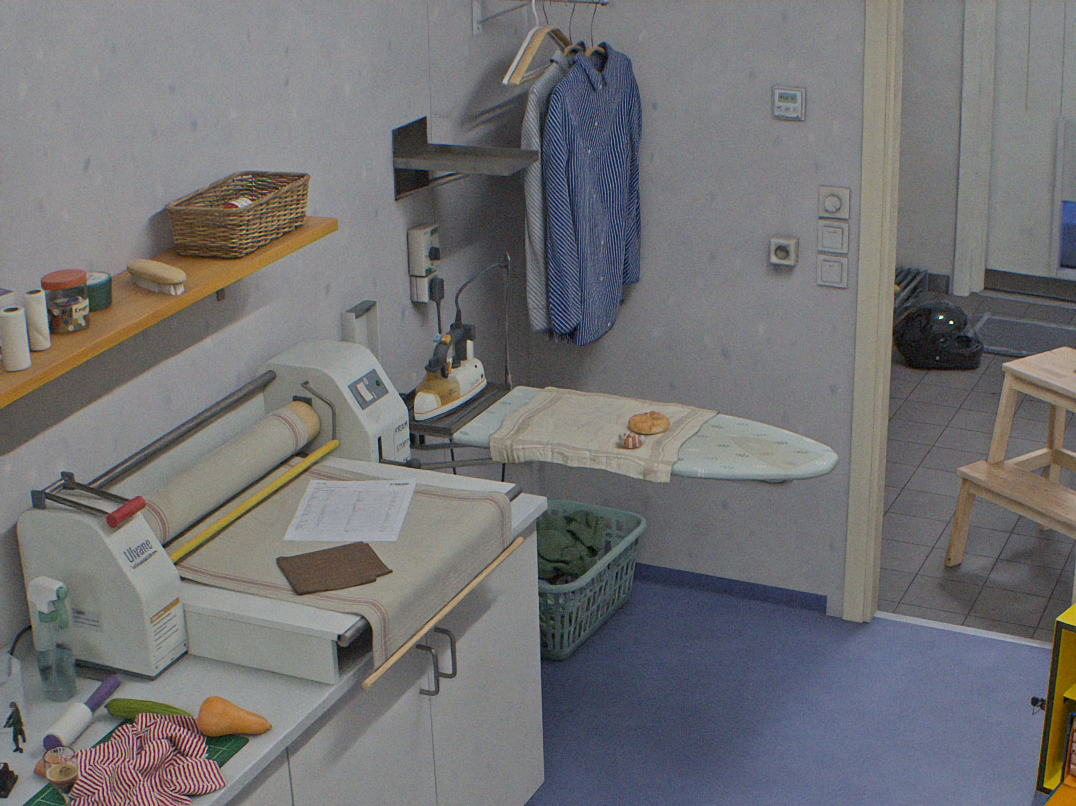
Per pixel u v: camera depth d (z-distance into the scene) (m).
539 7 4.636
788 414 4.924
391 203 4.239
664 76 4.602
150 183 3.358
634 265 4.803
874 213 4.554
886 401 4.849
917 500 5.853
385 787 3.482
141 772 2.883
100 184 3.215
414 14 4.138
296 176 3.542
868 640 5.030
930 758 4.498
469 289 4.706
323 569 3.329
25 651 3.273
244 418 3.755
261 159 3.693
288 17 3.657
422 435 4.366
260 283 3.796
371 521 3.518
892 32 4.319
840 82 4.434
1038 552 5.521
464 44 4.398
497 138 4.675
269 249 3.424
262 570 3.338
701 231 4.771
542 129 4.308
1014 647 4.994
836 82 4.438
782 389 4.896
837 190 4.565
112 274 3.314
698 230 4.773
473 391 4.215
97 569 3.122
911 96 7.444
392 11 4.043
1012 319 7.457
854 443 4.875
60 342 2.978
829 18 4.363
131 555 3.122
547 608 4.831
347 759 3.319
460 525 3.484
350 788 3.350
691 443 3.972
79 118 3.109
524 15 4.657
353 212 4.088
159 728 2.948
